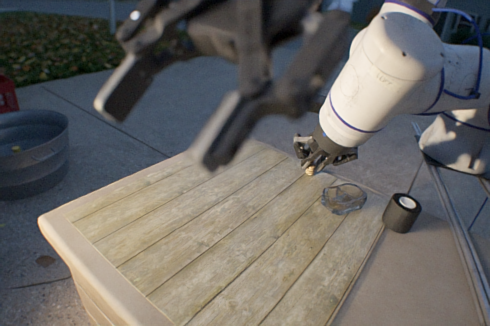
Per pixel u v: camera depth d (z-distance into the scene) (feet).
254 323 1.118
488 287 1.249
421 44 1.023
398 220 1.619
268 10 0.515
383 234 1.646
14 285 2.982
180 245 1.437
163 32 0.560
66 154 4.785
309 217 1.713
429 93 1.182
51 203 4.248
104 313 1.563
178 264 1.335
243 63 0.479
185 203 1.720
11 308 2.743
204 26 0.543
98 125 6.722
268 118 8.008
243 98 0.474
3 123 4.898
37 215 3.991
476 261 1.400
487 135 2.120
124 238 1.435
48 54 12.549
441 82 1.168
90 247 1.367
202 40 0.562
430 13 1.453
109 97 0.549
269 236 1.550
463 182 6.019
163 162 2.100
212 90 9.739
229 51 0.545
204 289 1.234
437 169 2.277
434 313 1.200
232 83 10.693
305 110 0.492
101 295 1.181
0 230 3.641
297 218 1.696
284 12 0.504
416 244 1.590
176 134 6.653
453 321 1.164
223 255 1.409
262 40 0.485
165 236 1.478
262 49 0.479
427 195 5.427
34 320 2.685
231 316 1.136
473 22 1.190
